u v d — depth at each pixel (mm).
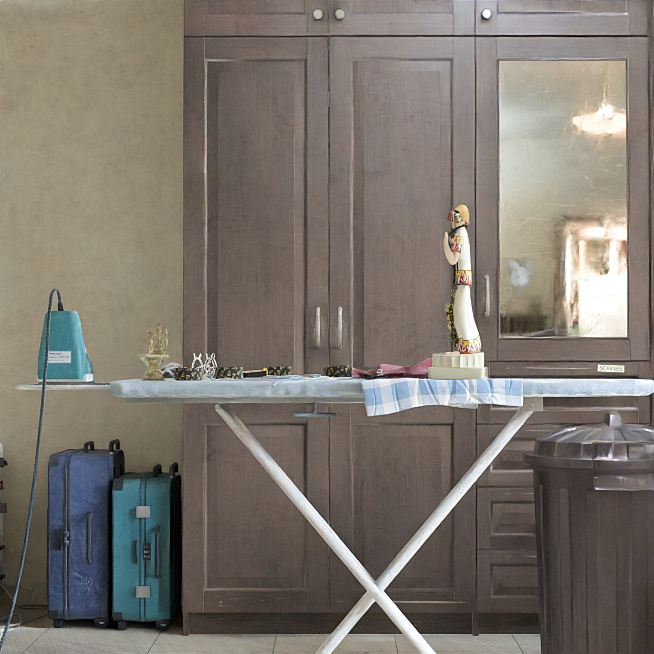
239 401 3212
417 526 4977
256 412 4988
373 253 4998
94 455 5138
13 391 5638
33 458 5632
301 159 5013
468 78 5008
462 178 5001
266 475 4984
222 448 4987
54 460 5113
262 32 5017
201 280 4999
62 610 5092
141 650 4747
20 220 5653
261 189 5006
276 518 4981
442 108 5010
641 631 4144
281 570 4977
